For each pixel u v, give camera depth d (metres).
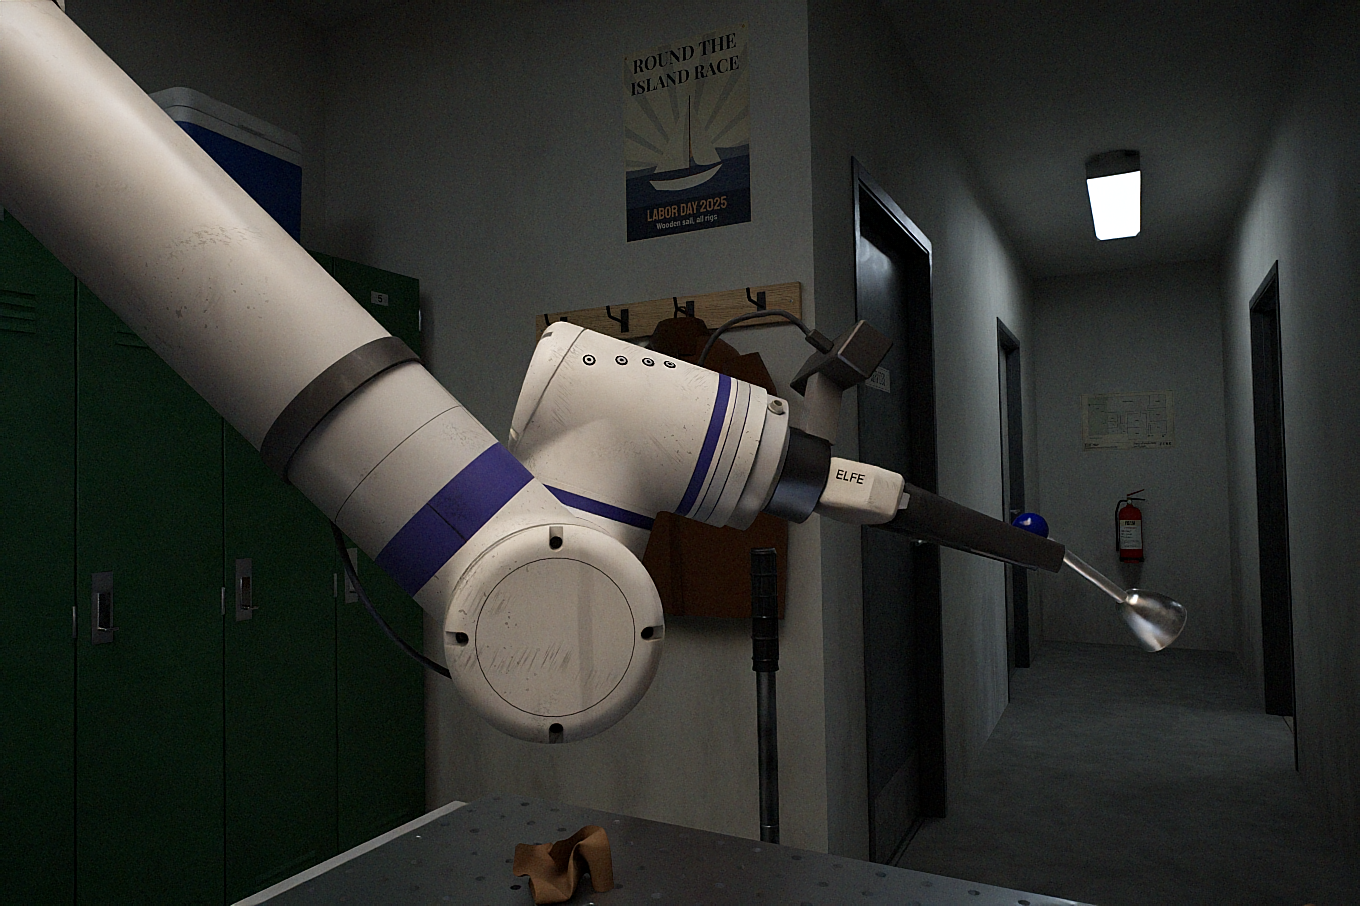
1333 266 2.644
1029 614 5.762
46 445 1.660
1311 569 3.153
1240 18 2.869
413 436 0.412
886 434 2.913
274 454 0.411
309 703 2.163
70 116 0.393
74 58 0.406
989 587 4.288
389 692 2.393
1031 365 6.369
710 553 2.053
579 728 0.391
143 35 2.320
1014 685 5.139
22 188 0.395
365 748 2.314
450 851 1.068
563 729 0.391
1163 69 3.221
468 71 2.561
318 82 2.819
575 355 0.549
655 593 0.403
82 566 1.710
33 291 1.646
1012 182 4.429
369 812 2.319
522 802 1.228
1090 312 6.427
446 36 2.602
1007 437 5.637
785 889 0.951
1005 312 5.158
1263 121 3.719
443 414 0.426
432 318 2.608
